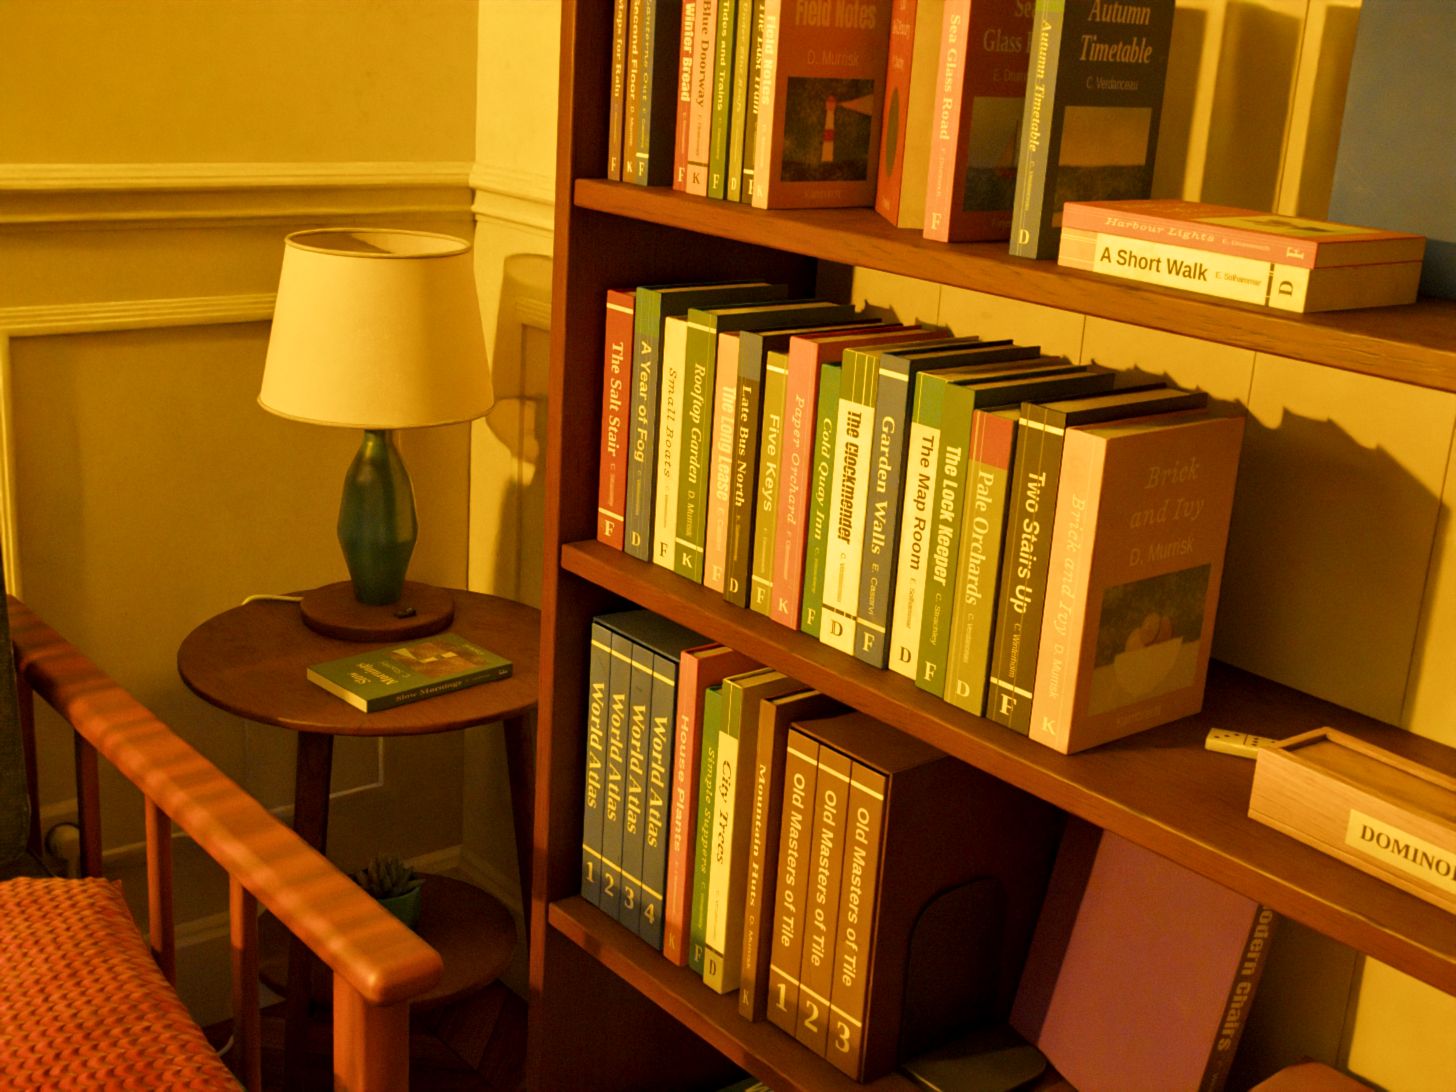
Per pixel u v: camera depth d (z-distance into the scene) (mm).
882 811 1296
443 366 1813
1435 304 1020
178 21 1834
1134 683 1162
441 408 1815
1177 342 1320
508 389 2117
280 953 1930
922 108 1203
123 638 1970
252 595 2059
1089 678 1129
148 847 1522
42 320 1815
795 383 1293
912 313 1529
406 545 1926
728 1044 1422
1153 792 1089
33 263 1804
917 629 1238
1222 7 1251
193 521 1987
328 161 1983
